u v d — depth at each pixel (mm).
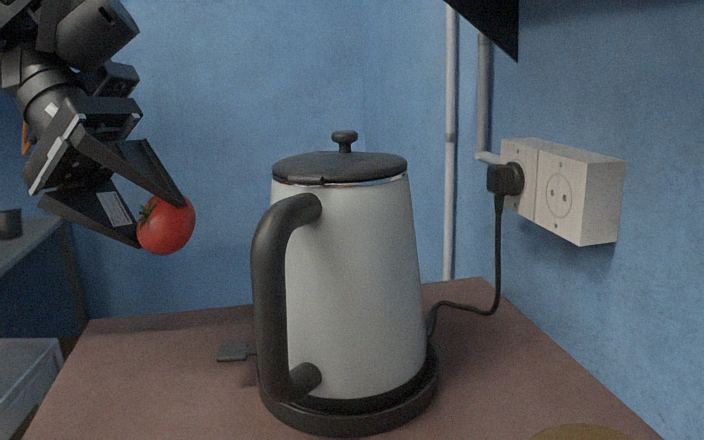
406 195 400
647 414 383
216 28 1214
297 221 335
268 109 1296
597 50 416
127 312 1360
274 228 317
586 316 466
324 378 392
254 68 1260
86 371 485
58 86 381
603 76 413
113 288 1333
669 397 358
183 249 1347
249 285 1416
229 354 448
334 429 389
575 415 402
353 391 393
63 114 352
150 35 1184
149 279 1349
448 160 747
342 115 1342
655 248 370
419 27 863
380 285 384
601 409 406
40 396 612
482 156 627
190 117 1259
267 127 1308
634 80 376
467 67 687
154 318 601
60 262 1282
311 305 384
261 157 1326
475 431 393
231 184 1328
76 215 394
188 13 1189
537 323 559
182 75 1227
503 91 594
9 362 605
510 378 462
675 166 343
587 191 395
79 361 503
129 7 1154
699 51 308
